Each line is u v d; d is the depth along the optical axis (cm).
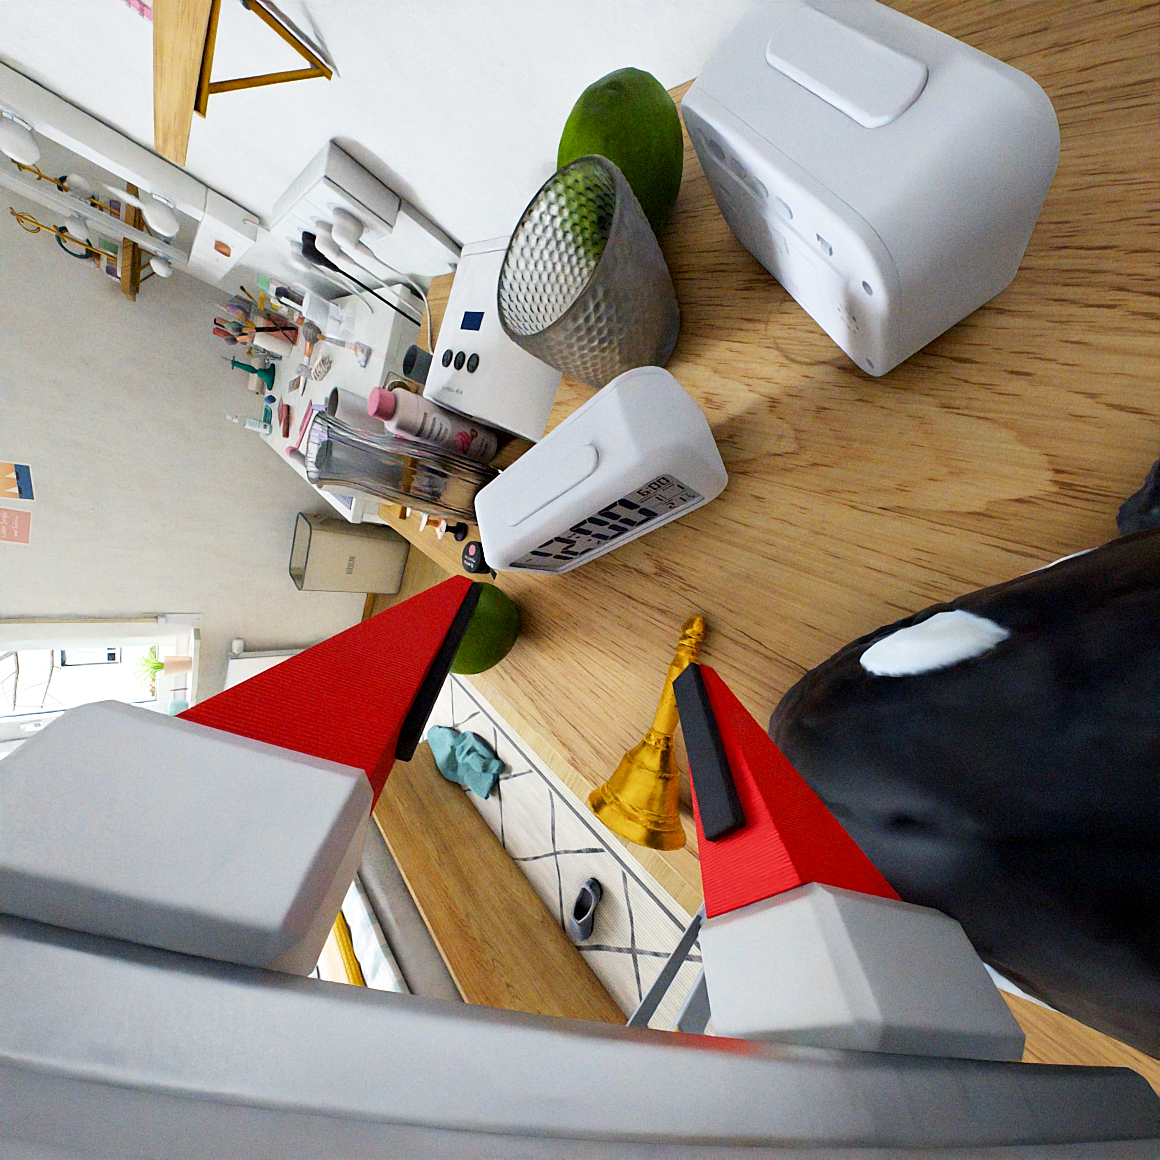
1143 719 6.5
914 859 8.5
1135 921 6.1
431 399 43.2
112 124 52.2
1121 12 11.3
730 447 19.7
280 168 49.6
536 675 28.7
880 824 9.3
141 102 44.9
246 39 31.4
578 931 124.7
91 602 159.6
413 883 132.7
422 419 40.3
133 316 134.5
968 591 13.8
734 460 19.5
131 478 152.3
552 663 27.6
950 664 9.6
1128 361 11.4
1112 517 11.6
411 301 71.9
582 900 128.8
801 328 17.6
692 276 21.3
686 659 19.5
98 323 129.7
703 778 5.6
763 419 18.7
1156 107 10.9
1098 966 6.5
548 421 28.6
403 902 128.3
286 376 126.1
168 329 141.7
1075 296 12.1
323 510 207.9
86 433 138.8
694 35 21.1
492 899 137.2
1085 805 6.6
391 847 141.9
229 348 155.6
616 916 121.1
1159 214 11.0
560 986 119.1
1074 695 7.5
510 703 30.6
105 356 134.0
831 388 16.8
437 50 27.1
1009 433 13.2
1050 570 10.5
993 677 8.7
